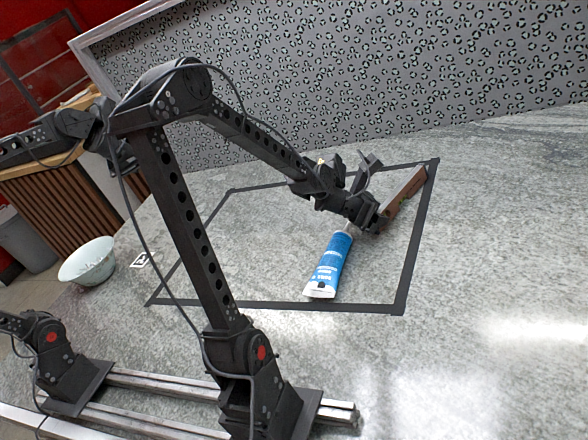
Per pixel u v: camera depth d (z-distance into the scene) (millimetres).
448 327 782
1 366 1274
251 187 1513
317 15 1231
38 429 947
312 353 860
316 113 1441
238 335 636
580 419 585
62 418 998
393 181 1201
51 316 966
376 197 1175
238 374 641
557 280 764
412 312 839
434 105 1282
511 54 1119
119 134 558
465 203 1016
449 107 1270
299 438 692
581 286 736
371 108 1360
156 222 1604
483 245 896
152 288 1272
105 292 1363
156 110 526
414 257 948
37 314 923
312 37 1278
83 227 2550
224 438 753
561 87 1127
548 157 1021
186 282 1226
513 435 605
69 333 1265
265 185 1483
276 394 680
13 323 893
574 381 626
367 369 782
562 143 1039
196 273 615
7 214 3258
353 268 999
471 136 1217
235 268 1184
